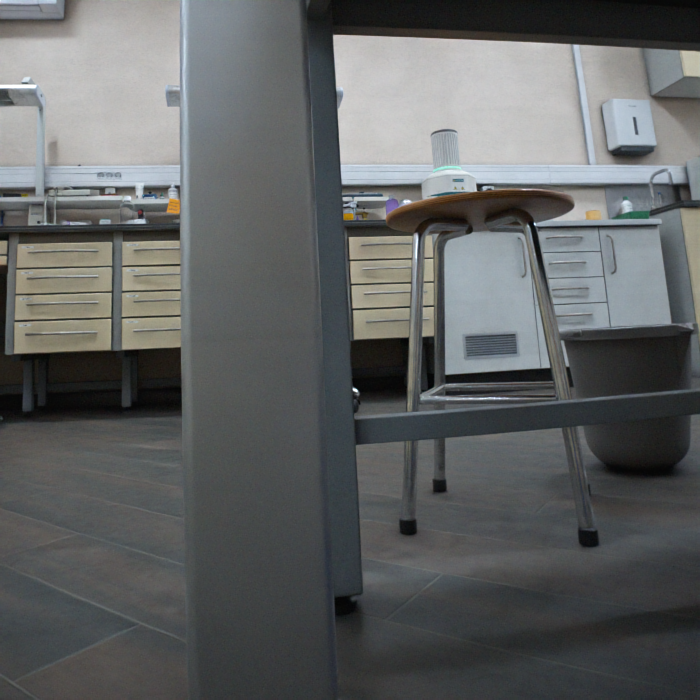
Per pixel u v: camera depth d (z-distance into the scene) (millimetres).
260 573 281
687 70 3525
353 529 666
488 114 3637
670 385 1154
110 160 3267
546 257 2931
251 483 288
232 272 305
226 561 280
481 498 1082
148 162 3294
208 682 269
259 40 330
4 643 604
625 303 2946
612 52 3850
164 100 3370
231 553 281
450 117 3597
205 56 324
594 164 3650
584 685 488
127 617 663
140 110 3341
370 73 3576
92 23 3394
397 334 2683
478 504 1045
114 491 1253
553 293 2902
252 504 286
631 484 1104
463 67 3672
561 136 3681
